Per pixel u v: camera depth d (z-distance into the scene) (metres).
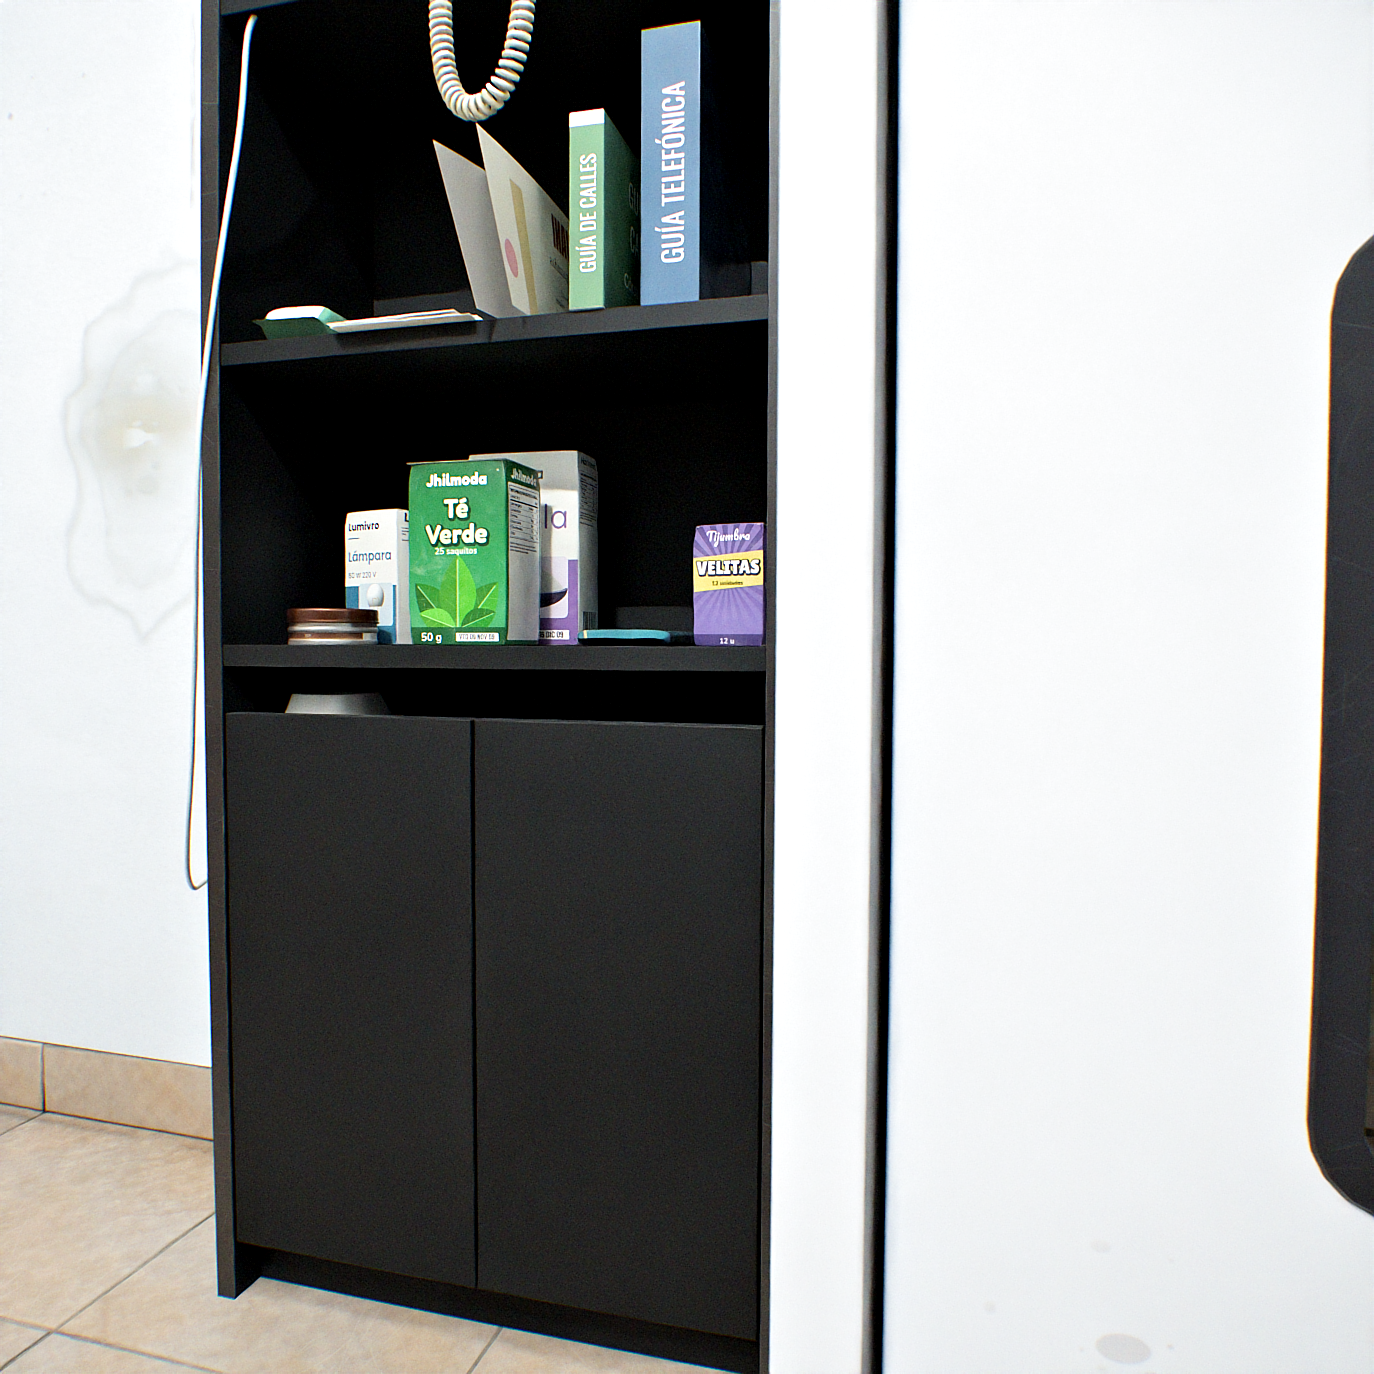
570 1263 0.706
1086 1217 0.235
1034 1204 0.238
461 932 0.719
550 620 0.801
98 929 1.068
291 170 0.829
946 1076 0.242
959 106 0.233
